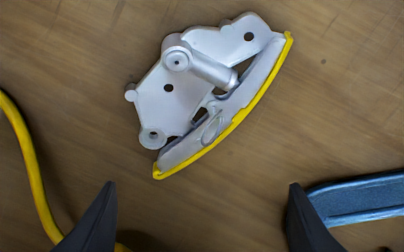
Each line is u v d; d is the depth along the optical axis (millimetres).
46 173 299
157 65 249
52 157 293
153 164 290
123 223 320
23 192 308
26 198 310
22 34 252
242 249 330
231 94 258
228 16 244
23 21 248
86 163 295
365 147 283
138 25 248
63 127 281
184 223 318
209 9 242
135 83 265
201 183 300
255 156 289
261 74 251
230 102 259
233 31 238
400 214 293
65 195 308
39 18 247
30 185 305
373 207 294
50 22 248
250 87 255
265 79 252
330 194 290
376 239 322
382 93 265
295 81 262
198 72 246
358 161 289
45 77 265
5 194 309
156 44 253
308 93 266
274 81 262
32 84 267
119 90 268
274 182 299
